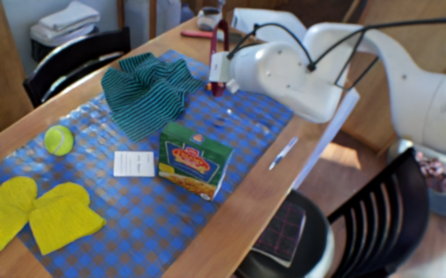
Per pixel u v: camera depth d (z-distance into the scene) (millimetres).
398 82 262
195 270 508
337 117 1132
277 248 791
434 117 233
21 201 580
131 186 607
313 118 392
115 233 548
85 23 1625
